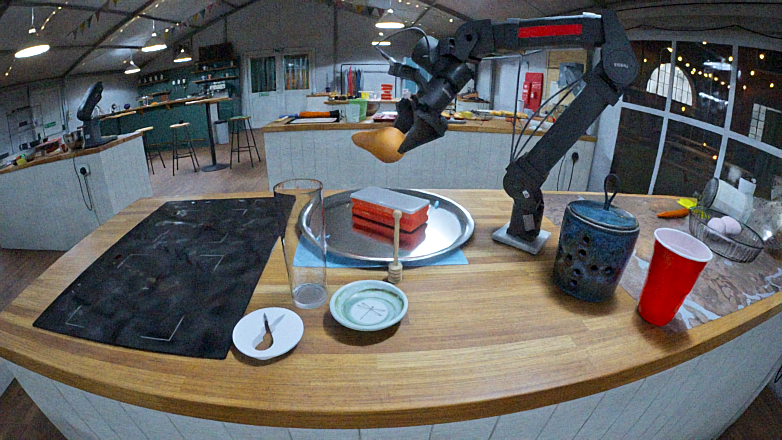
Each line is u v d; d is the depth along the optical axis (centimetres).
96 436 34.7
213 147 446.4
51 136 430.6
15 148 333.3
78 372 25.6
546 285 46.8
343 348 35.5
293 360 33.4
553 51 324.4
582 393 31.1
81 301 36.6
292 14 709.2
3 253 196.8
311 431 31.4
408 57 736.6
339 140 208.5
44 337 28.5
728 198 61.8
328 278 48.1
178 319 36.8
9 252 200.6
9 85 284.5
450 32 636.5
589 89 42.6
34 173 180.9
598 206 43.0
